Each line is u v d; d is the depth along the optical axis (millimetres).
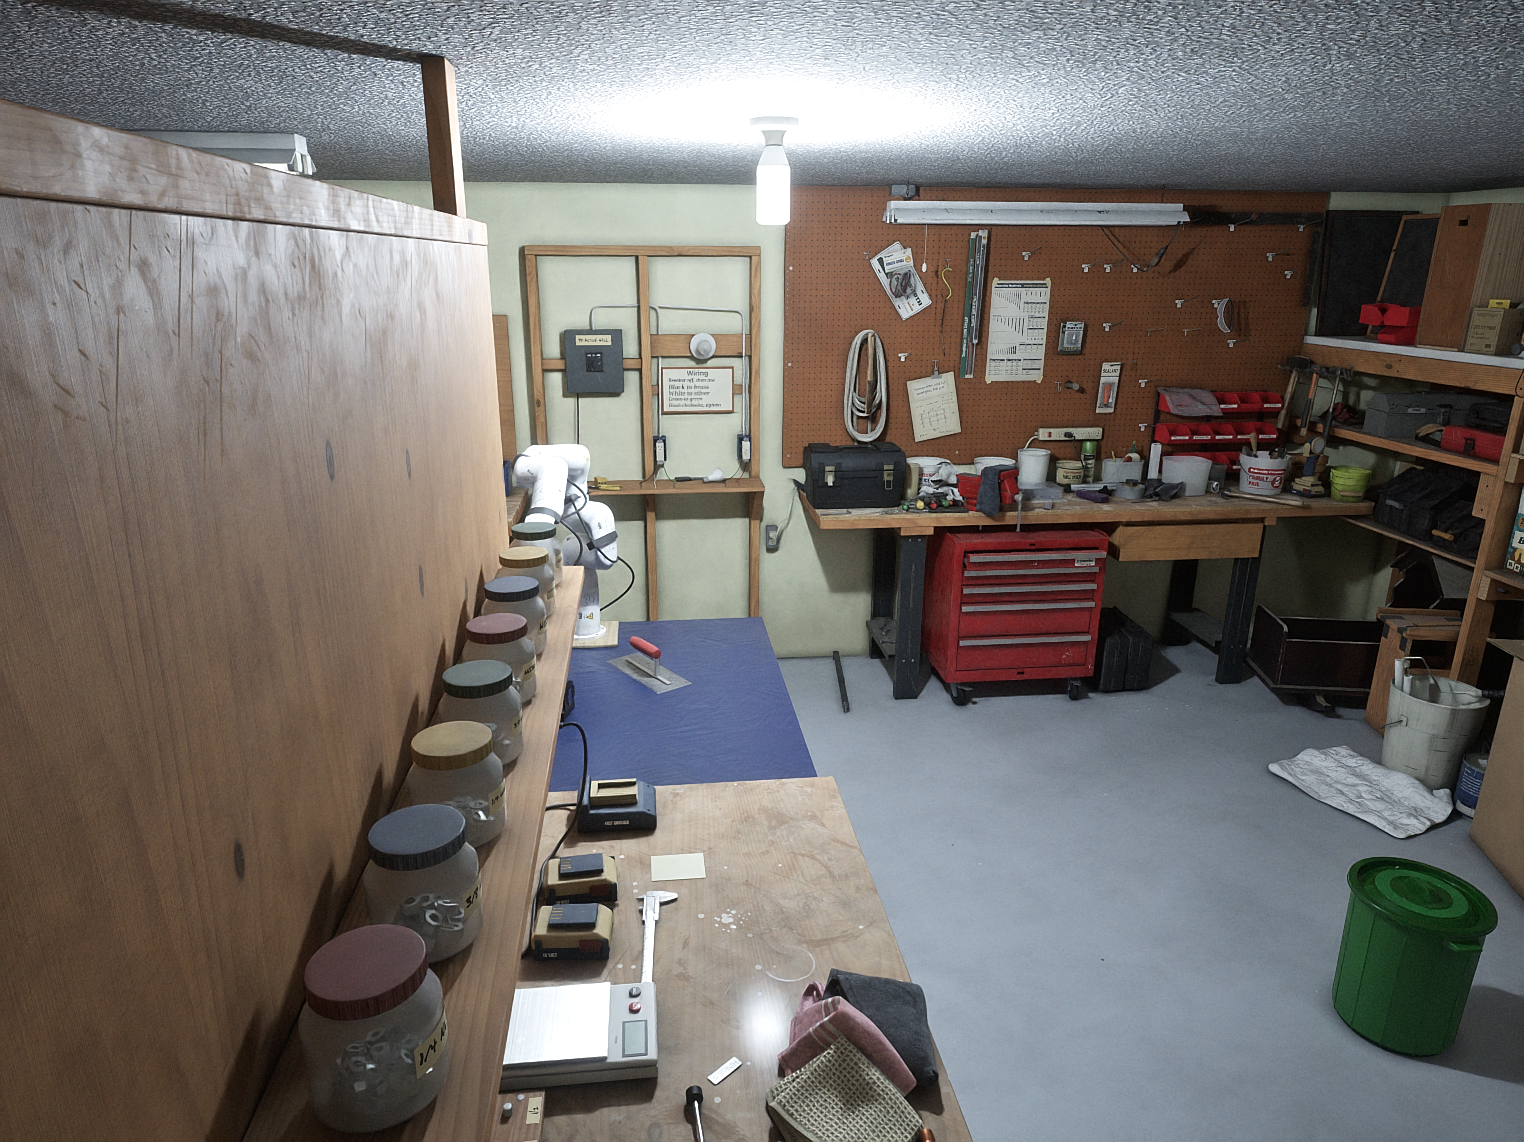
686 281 4163
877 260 4193
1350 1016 2433
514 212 4005
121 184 493
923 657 4745
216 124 2318
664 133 2455
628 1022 1343
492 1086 640
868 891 1681
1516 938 2780
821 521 3965
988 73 1665
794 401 4344
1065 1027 2451
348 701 844
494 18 1298
